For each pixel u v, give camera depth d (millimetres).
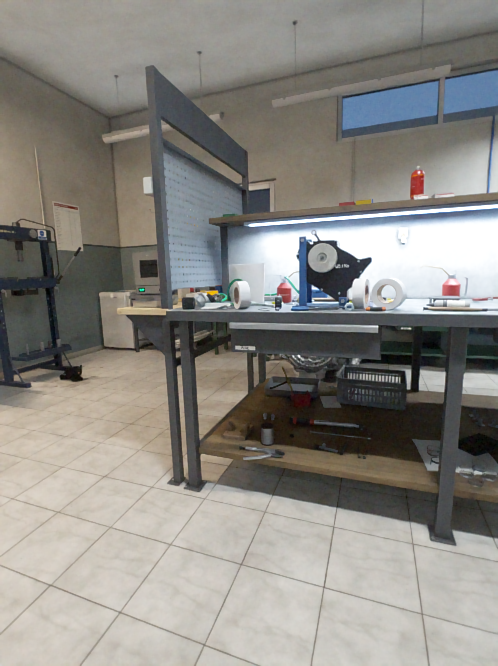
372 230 1782
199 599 1131
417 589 1141
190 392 1639
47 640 1010
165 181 1632
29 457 2074
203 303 1668
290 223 1920
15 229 3431
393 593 1130
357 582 1175
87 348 4886
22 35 3301
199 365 4081
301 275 1469
